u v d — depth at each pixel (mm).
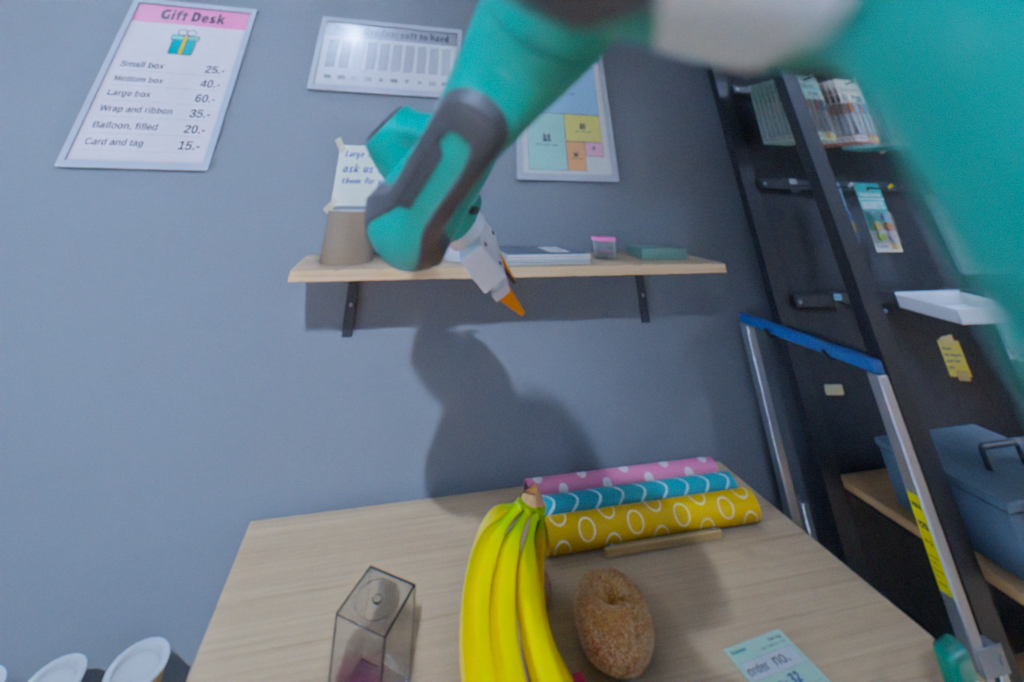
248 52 1095
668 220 1140
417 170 320
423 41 1217
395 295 922
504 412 870
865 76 86
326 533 688
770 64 152
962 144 64
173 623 657
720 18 98
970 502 692
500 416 866
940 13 67
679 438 918
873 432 916
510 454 842
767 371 1021
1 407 720
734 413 963
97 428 733
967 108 63
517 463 838
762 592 603
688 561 651
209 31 1091
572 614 566
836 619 567
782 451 880
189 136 969
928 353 1026
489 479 817
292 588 593
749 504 732
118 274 834
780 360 1039
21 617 629
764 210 1090
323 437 792
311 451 780
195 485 728
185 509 713
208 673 489
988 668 570
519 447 850
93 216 867
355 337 872
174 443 746
